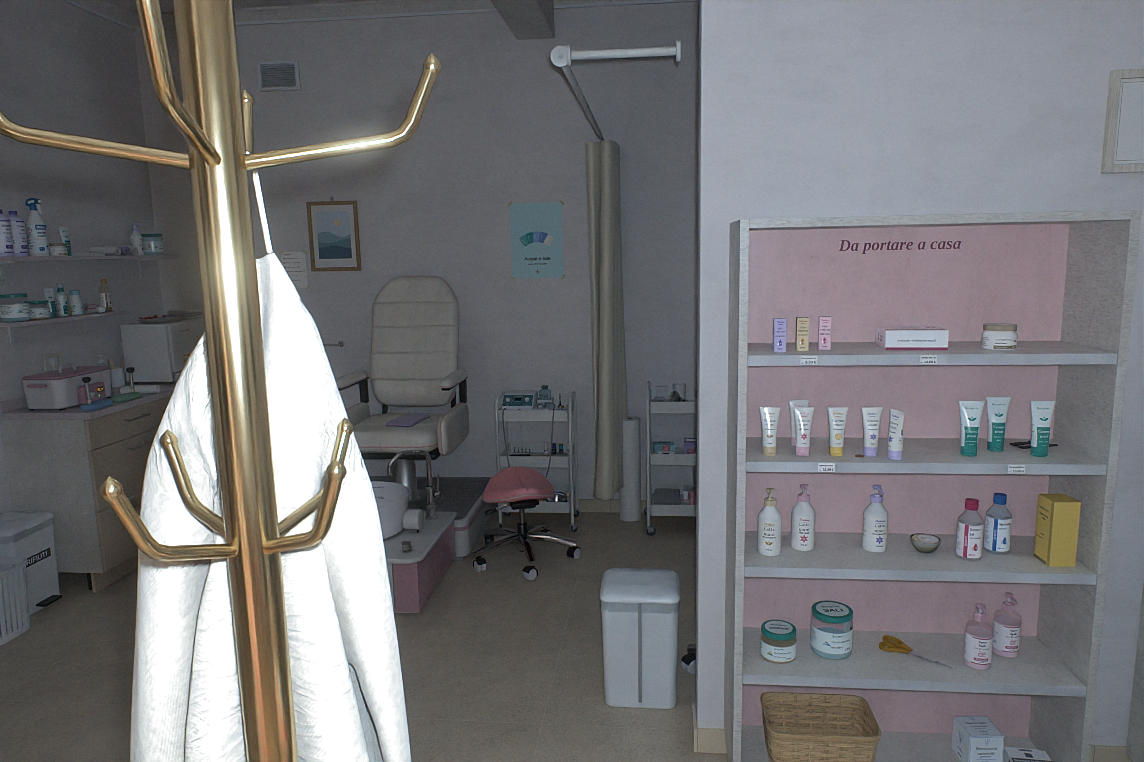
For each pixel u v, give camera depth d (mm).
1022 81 1986
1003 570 1930
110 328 4213
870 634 2228
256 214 4510
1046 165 2013
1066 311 2034
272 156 503
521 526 3854
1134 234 1760
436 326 4263
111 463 3610
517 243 4381
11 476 3542
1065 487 2042
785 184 2086
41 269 3743
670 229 4283
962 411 1944
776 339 1940
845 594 2239
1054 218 1772
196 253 4586
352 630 635
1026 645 2150
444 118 4311
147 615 595
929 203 2057
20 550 3320
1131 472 2116
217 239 491
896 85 2018
